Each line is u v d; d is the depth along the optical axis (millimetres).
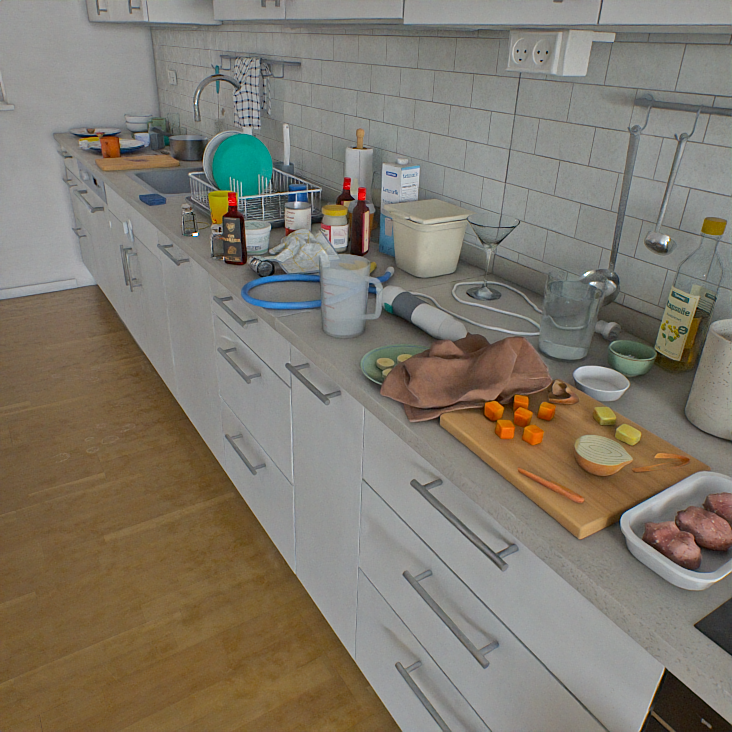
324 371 1136
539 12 898
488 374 966
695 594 663
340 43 1912
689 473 819
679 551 674
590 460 780
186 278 1892
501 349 976
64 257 3726
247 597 1761
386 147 1830
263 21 1764
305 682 1535
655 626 625
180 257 1896
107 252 2974
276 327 1286
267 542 1955
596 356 1165
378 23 1542
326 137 2110
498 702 945
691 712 639
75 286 3815
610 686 731
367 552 1226
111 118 3552
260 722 1442
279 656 1597
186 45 3047
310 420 1321
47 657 1574
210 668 1561
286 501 1569
